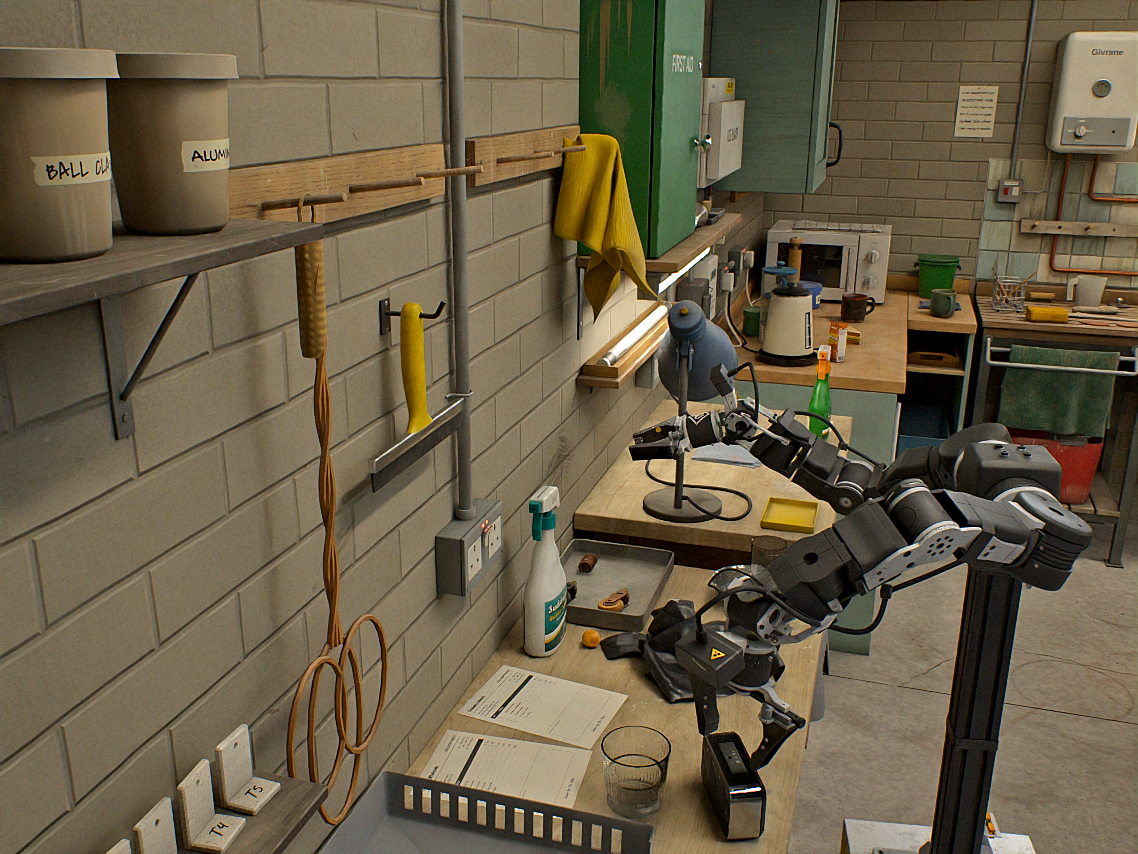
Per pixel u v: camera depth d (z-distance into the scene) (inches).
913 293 172.48
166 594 35.17
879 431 124.31
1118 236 161.64
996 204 167.26
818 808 105.14
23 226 23.36
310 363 42.53
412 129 49.19
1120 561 159.43
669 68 72.53
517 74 61.51
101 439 31.49
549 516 65.69
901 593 149.36
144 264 23.93
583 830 49.35
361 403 47.06
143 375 32.99
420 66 49.33
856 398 123.96
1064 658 132.92
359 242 45.41
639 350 85.26
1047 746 115.29
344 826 48.25
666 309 99.17
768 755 51.03
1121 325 149.65
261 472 39.91
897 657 132.78
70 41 28.79
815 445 70.45
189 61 26.54
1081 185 163.14
